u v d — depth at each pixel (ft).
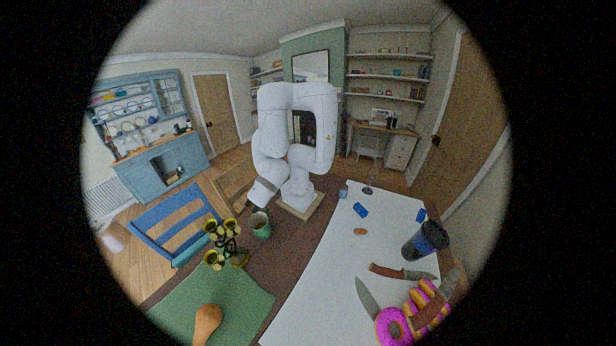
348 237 1.240
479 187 1.176
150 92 3.908
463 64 1.542
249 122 11.097
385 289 0.686
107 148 2.628
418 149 4.465
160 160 5.311
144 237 0.915
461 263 0.960
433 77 3.207
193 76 5.777
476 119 1.389
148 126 4.374
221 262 0.763
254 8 2.953
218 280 0.833
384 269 0.826
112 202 3.013
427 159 3.533
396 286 0.677
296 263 1.047
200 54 5.477
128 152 3.680
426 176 3.418
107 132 2.625
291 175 1.486
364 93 5.653
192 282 0.755
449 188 2.085
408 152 5.035
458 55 1.635
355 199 1.748
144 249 2.342
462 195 1.550
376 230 1.248
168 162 5.769
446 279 0.429
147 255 2.213
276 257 1.108
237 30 4.253
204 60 5.929
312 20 4.093
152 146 4.081
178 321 0.427
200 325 0.398
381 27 3.765
